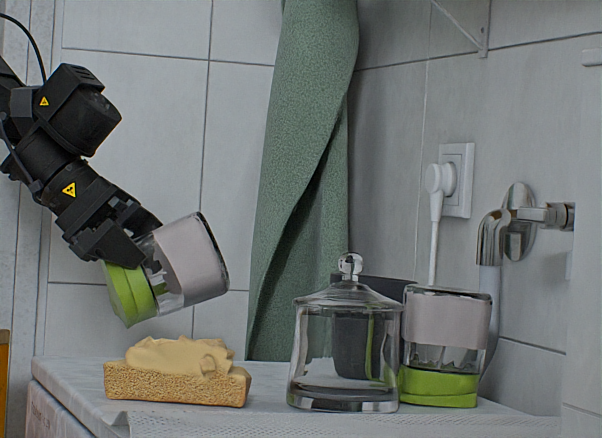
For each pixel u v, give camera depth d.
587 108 1.126
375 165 2.049
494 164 1.695
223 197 2.129
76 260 2.074
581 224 1.125
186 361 1.379
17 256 2.048
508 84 1.672
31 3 2.043
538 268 1.581
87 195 1.520
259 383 1.558
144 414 1.169
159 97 2.099
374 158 2.054
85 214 1.506
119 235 1.490
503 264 1.660
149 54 2.094
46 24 2.049
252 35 2.133
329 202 1.998
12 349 2.050
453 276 1.785
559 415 1.520
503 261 1.660
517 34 1.658
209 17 2.115
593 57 1.113
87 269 2.079
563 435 1.134
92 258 1.550
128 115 2.088
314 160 1.962
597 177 1.106
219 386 1.376
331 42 1.978
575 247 1.132
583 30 1.516
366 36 2.110
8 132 1.572
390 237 1.983
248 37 2.132
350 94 2.160
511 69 1.667
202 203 2.121
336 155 2.004
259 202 1.998
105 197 1.506
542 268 1.572
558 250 1.541
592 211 1.110
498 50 1.702
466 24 1.789
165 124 2.103
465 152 1.748
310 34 1.970
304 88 1.967
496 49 1.712
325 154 2.012
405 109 1.957
